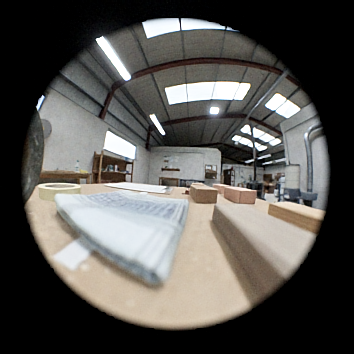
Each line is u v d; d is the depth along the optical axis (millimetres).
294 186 991
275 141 5329
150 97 3292
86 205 75
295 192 957
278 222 51
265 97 1575
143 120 4652
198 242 80
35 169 50
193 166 5266
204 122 5864
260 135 5732
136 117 3731
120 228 52
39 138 50
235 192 246
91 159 1874
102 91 1778
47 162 816
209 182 5092
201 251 66
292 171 1044
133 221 65
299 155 1068
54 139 888
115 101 2423
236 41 910
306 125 769
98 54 950
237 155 12047
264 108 3333
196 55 1587
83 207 65
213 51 1387
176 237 61
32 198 62
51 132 800
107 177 2467
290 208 74
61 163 1103
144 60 1561
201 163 5205
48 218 50
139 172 4529
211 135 8114
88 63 958
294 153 1204
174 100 3726
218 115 4759
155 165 5605
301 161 1025
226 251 62
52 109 684
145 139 5216
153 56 1545
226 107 4184
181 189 519
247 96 3098
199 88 3014
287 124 1275
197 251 66
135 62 1615
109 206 99
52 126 789
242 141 7976
